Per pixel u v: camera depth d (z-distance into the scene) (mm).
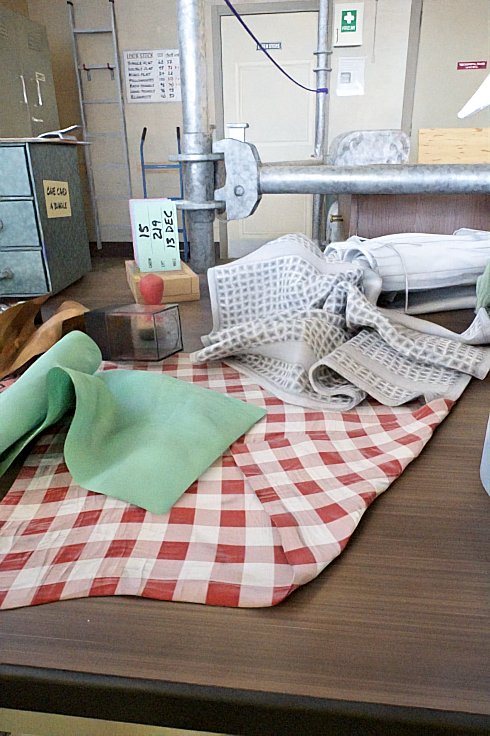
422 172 923
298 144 4643
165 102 4639
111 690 201
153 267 766
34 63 3728
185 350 545
